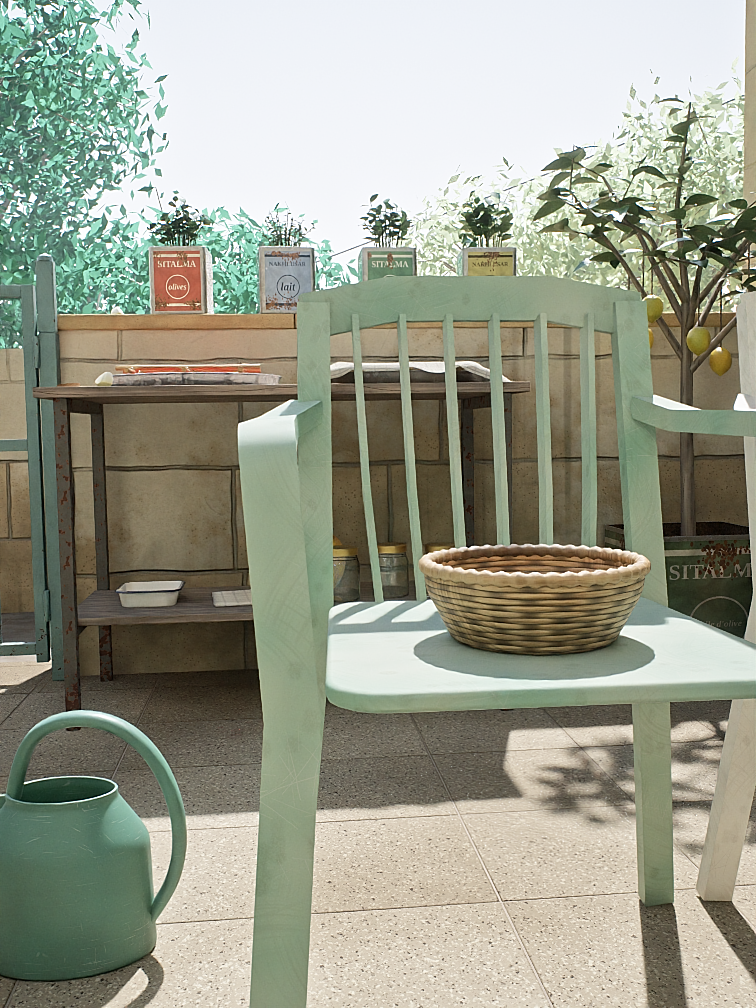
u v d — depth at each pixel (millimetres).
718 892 1307
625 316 1229
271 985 754
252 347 2583
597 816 1606
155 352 2558
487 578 858
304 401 1185
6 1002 1106
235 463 2600
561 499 2700
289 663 754
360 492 2641
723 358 2591
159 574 2601
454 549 1024
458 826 1574
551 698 777
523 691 776
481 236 2734
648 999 1091
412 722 2138
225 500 2605
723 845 1291
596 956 1181
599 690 781
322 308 1198
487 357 2650
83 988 1130
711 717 2140
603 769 1826
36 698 2382
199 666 2630
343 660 876
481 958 1181
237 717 2197
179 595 2335
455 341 2637
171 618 2151
